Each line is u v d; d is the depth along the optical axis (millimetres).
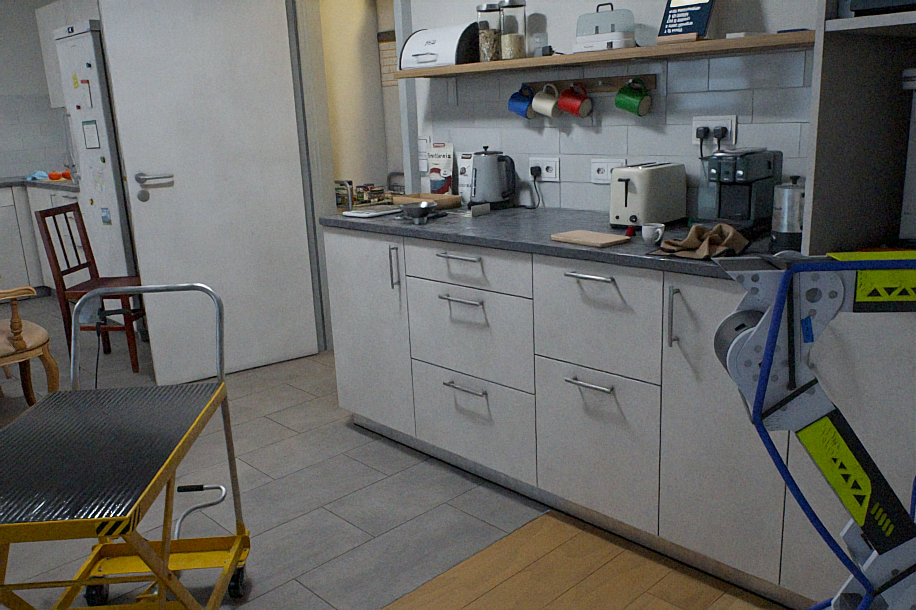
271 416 3527
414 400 2926
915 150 1932
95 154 4637
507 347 2510
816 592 1911
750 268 624
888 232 2094
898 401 1681
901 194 2120
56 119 6541
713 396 2005
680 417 2090
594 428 2316
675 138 2608
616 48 2536
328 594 2211
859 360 1722
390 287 2889
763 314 658
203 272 3947
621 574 2240
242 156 3949
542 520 2548
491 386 2603
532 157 3058
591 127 2840
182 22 3677
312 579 2285
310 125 4161
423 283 2747
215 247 3958
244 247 4041
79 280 5481
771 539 1970
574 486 2424
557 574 2254
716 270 1909
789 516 1921
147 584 2301
